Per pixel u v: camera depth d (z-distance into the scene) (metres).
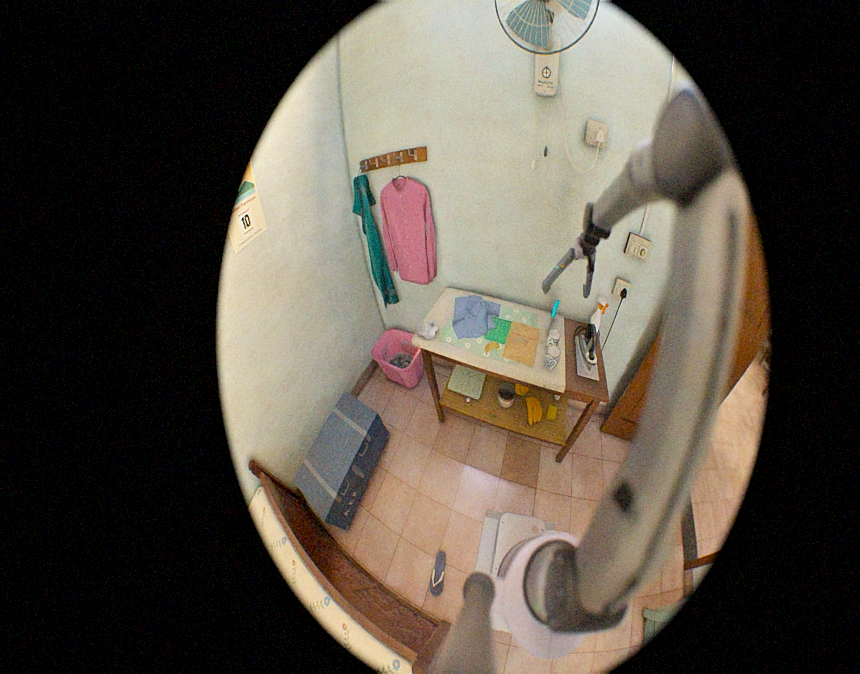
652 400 0.177
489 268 1.294
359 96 0.791
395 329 1.876
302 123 0.607
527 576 0.369
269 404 0.750
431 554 0.989
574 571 0.223
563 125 0.713
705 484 1.086
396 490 1.223
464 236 1.219
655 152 0.153
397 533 1.035
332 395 1.359
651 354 1.035
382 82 0.742
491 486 1.322
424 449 1.458
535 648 0.249
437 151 0.959
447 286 1.472
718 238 0.096
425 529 1.087
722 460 1.172
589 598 0.171
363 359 1.732
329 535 0.846
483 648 0.078
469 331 1.112
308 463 0.922
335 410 1.226
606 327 1.252
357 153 1.030
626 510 0.168
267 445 0.708
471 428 1.611
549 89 0.623
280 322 0.820
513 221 1.084
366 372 1.785
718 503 0.914
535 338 1.134
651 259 0.913
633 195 0.268
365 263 1.562
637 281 1.014
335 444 1.065
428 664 0.325
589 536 0.221
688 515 0.970
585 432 1.604
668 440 0.139
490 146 0.888
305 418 1.069
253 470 0.539
